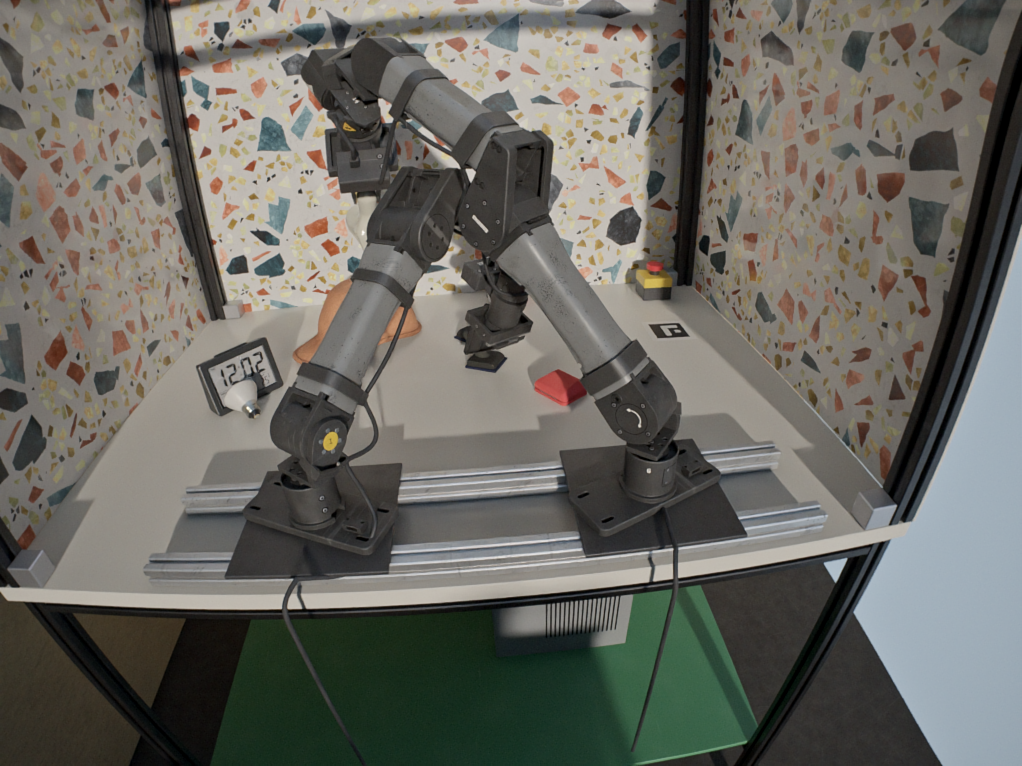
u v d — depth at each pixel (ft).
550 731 3.498
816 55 2.307
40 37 2.111
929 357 1.754
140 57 3.000
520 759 3.327
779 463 2.434
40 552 1.871
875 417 2.271
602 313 1.951
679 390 3.026
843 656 4.523
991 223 1.384
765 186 3.060
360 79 1.994
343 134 2.061
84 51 2.435
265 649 4.086
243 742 3.372
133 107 2.991
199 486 2.286
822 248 2.574
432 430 2.787
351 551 1.931
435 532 2.171
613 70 3.651
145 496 2.372
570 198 4.119
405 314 2.121
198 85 3.416
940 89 1.597
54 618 1.995
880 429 2.238
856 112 2.115
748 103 3.088
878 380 2.235
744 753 3.338
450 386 3.159
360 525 1.962
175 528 2.191
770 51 2.714
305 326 4.009
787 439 2.587
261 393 3.123
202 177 3.762
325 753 3.349
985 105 1.422
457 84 3.631
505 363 3.373
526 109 3.759
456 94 1.854
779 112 2.762
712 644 4.013
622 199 4.150
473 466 2.527
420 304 4.265
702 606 4.339
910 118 1.787
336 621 4.351
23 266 2.121
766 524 1.977
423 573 1.941
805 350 2.838
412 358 3.480
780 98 2.722
